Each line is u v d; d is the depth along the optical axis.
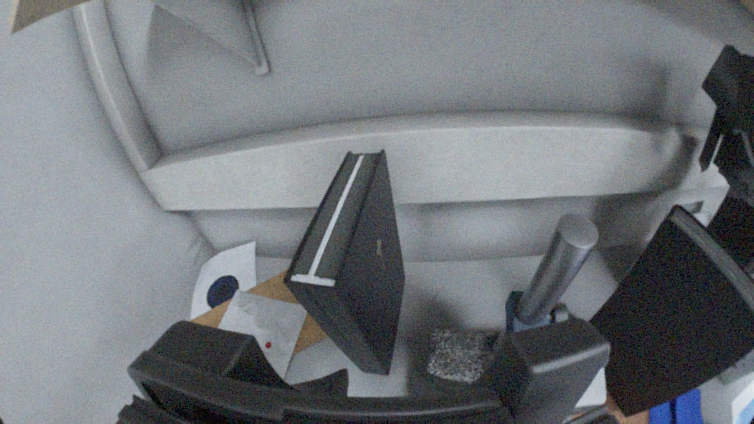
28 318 0.100
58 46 0.147
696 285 0.083
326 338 0.322
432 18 0.225
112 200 0.309
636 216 0.339
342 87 0.289
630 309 0.153
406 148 0.276
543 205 0.359
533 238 0.408
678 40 0.141
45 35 0.112
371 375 0.274
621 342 0.162
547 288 0.128
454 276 0.367
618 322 0.168
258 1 0.224
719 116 0.116
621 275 0.284
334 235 0.166
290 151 0.297
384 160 0.239
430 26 0.231
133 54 0.260
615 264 0.302
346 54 0.263
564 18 0.192
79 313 0.204
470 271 0.368
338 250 0.156
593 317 0.205
